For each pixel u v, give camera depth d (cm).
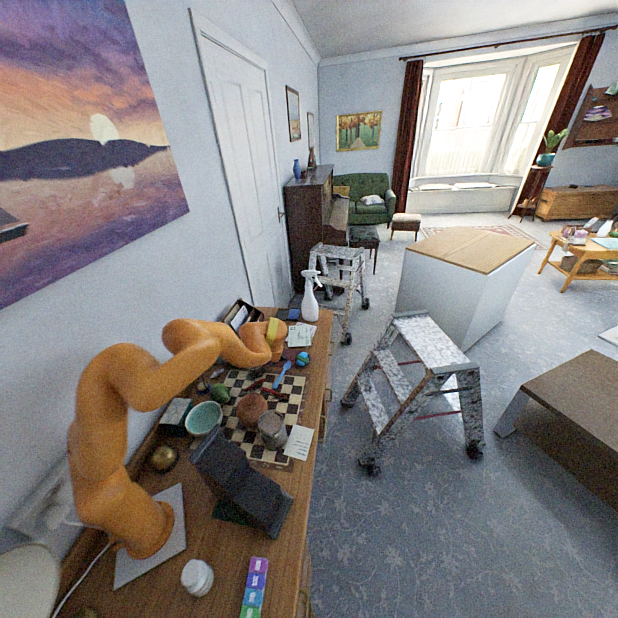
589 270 261.7
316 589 109.4
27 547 48.7
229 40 132.4
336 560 116.2
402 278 221.6
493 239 205.5
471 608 101.7
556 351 204.5
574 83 366.6
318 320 144.2
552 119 391.6
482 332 218.2
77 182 61.5
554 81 393.9
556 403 123.2
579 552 112.0
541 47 367.0
